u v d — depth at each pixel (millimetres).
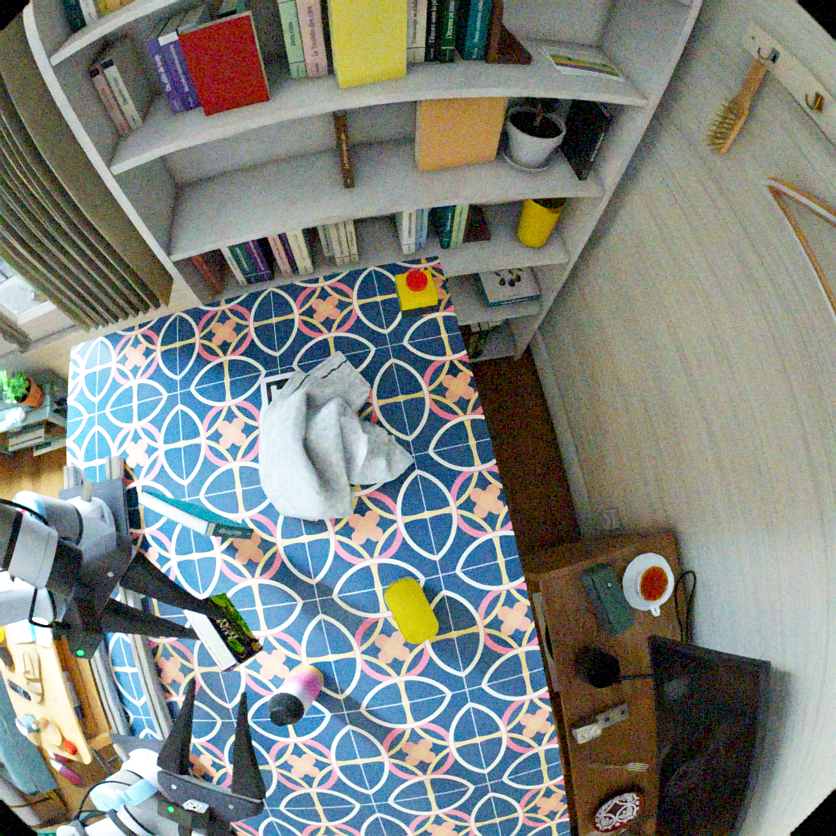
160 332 858
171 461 784
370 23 476
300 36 515
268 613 714
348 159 785
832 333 463
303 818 591
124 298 999
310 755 638
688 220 759
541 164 882
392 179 873
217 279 1070
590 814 785
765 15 257
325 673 687
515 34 653
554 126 812
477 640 709
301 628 709
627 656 924
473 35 563
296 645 700
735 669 550
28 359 1333
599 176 888
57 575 300
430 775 632
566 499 1689
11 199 534
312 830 582
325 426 739
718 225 675
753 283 628
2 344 1168
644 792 795
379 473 758
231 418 809
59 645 1313
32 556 280
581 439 1555
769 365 633
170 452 788
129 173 627
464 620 718
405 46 536
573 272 1352
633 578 972
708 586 884
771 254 561
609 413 1313
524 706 673
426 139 792
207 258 1002
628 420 1205
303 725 656
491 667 695
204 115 575
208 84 512
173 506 571
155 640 687
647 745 845
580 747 855
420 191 864
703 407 858
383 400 824
